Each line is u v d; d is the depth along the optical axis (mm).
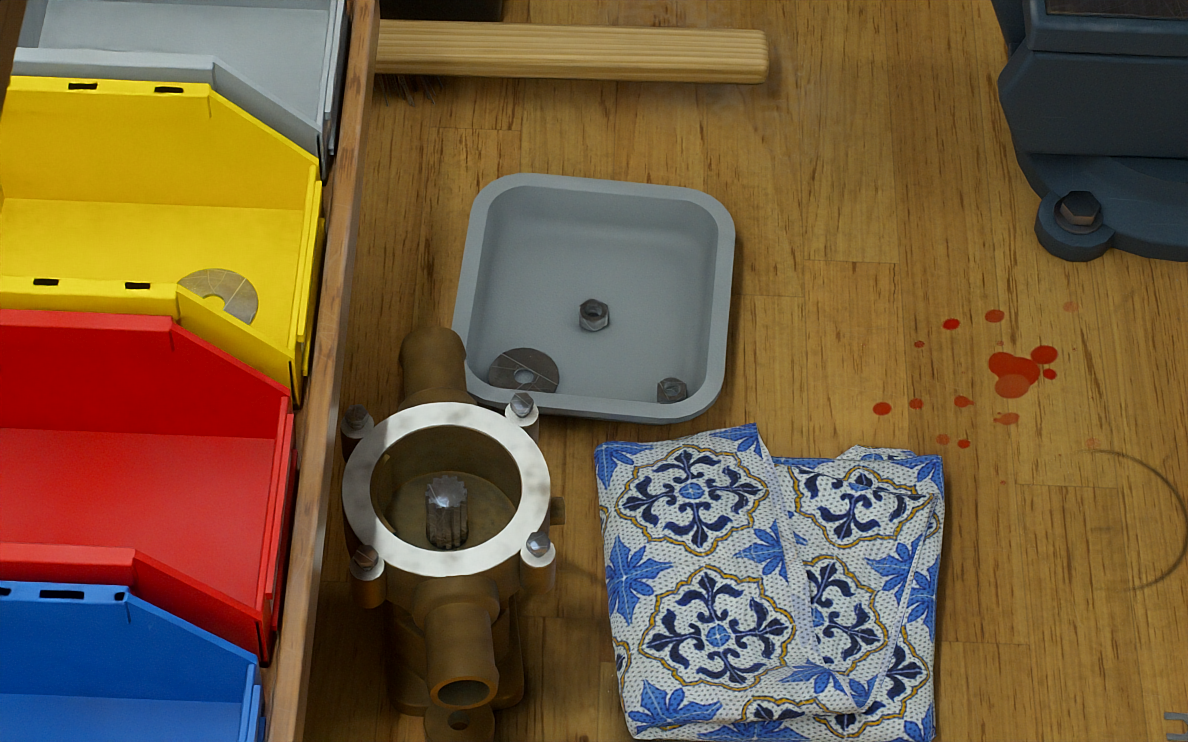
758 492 1043
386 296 1124
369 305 1121
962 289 1135
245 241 854
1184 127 1120
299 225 858
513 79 1206
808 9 1240
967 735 998
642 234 1144
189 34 911
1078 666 1019
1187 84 1097
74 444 801
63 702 745
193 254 850
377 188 1163
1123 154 1137
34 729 740
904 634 1009
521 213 1143
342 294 833
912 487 1052
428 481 970
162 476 795
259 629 740
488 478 969
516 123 1189
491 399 1061
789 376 1103
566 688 1006
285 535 777
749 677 986
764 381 1101
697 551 1022
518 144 1181
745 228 1154
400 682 995
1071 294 1135
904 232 1155
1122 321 1127
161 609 708
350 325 1114
